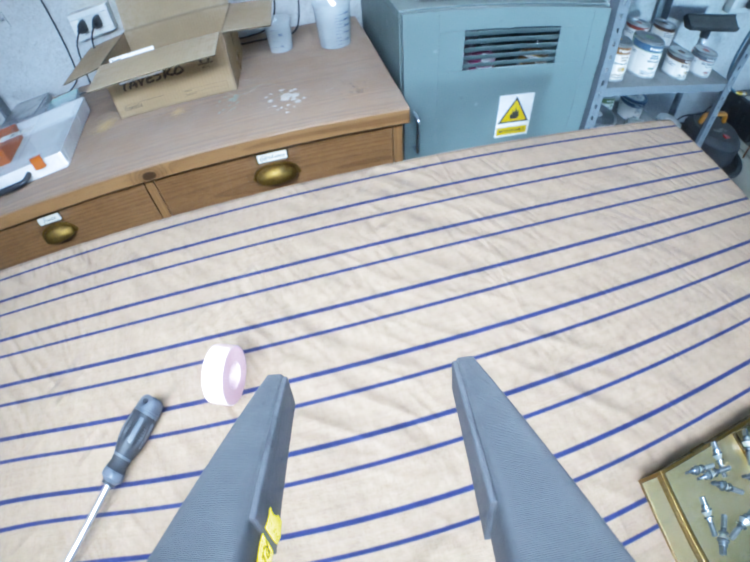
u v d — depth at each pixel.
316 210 0.661
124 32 0.909
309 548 0.385
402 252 0.602
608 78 1.019
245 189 0.908
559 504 0.060
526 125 1.086
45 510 0.398
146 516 0.401
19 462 0.431
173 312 0.563
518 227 0.619
